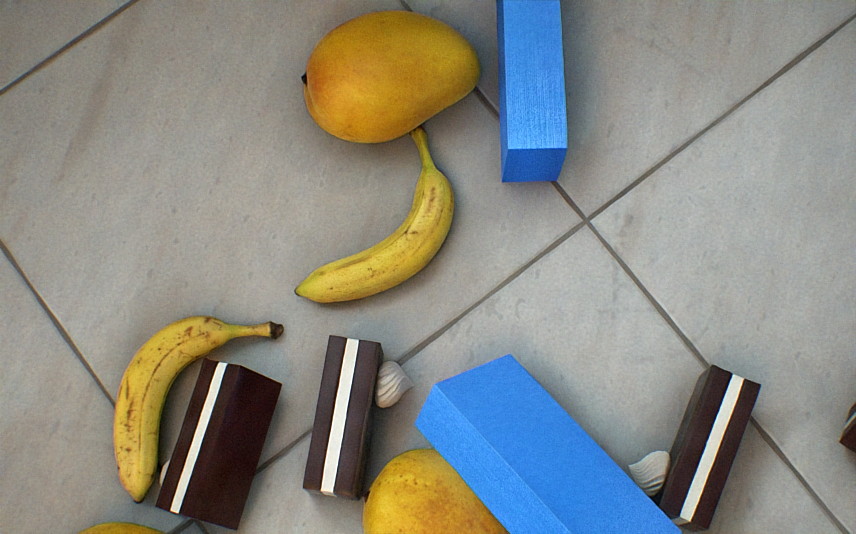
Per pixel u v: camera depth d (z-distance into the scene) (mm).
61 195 1062
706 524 944
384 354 1029
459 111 1080
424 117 1035
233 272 1045
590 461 935
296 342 1031
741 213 1058
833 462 1007
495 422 929
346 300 1027
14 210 1058
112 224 1055
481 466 920
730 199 1061
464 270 1046
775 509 998
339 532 994
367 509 937
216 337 1007
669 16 1103
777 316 1037
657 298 1040
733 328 1034
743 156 1071
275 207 1059
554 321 1036
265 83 1087
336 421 963
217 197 1061
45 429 1013
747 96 1084
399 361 1027
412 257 1015
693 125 1078
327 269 1013
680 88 1086
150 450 981
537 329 1034
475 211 1059
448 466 940
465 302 1039
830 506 999
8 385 1022
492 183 1065
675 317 1036
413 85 1011
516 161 1011
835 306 1039
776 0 1107
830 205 1060
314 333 1033
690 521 945
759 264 1048
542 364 1027
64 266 1047
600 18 1102
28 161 1069
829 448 1010
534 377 1024
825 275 1045
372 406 985
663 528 910
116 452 979
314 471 954
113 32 1098
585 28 1100
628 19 1102
